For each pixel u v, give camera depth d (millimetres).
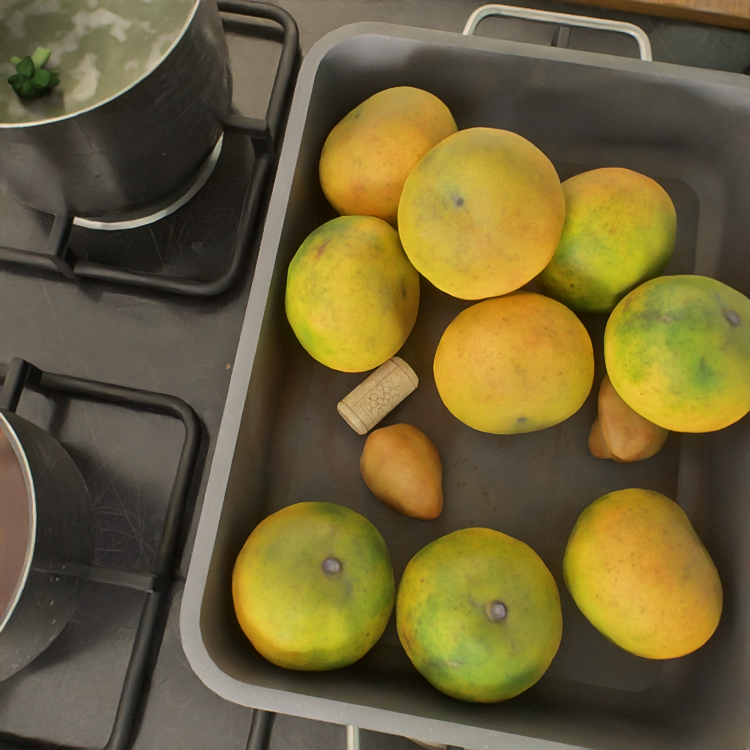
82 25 516
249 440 405
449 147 378
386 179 415
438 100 433
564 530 437
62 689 461
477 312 397
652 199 399
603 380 425
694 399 369
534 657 366
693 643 365
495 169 366
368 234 399
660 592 355
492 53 440
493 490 443
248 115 552
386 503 426
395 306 401
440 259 379
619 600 361
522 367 381
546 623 370
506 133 378
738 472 409
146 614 454
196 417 484
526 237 369
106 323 515
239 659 384
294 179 423
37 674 463
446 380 404
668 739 382
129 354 510
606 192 397
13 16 518
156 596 457
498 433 421
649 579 356
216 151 543
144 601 460
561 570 432
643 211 395
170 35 513
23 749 440
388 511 441
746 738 356
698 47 562
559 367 383
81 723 456
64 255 492
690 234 479
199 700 459
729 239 465
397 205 424
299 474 446
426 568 381
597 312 433
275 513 398
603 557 367
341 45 444
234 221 532
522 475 445
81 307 518
